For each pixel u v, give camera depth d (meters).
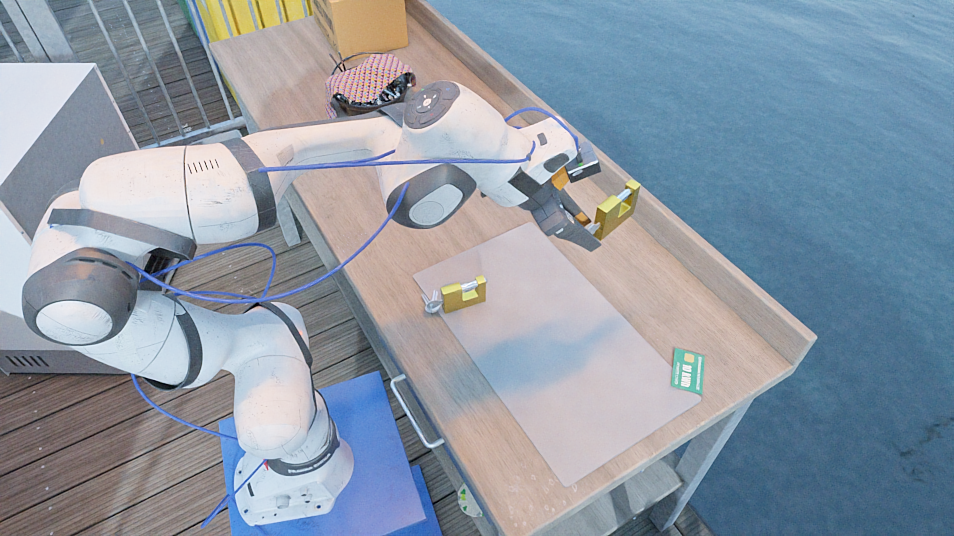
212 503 1.824
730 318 1.195
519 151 0.748
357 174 1.486
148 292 0.801
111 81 3.313
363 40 1.797
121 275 0.665
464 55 1.774
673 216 1.267
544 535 1.441
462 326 1.184
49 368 2.079
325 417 1.060
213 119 3.086
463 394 1.093
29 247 1.627
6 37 2.210
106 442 1.954
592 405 1.071
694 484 1.531
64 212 0.667
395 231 1.359
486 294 1.234
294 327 0.977
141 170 0.648
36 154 1.644
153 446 1.944
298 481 1.103
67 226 0.680
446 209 0.748
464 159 0.705
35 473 1.890
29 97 1.771
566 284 1.249
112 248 0.666
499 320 1.192
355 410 1.292
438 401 1.084
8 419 2.010
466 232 1.355
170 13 3.806
